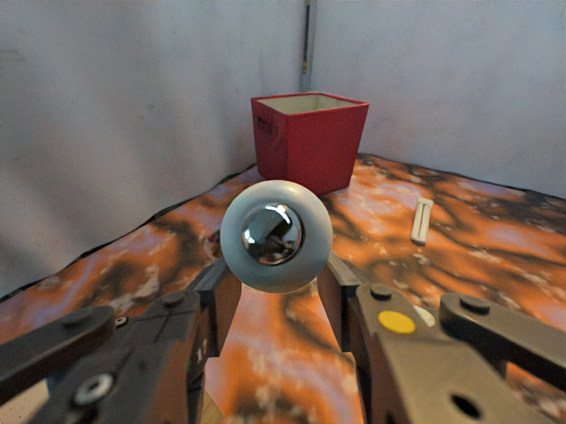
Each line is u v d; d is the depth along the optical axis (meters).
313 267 0.062
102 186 0.461
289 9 0.708
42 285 0.423
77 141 0.400
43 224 0.413
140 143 0.510
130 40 0.415
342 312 0.057
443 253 0.479
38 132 0.356
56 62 0.348
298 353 0.322
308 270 0.062
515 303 0.381
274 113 0.503
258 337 0.341
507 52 0.569
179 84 0.510
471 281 0.419
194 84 0.550
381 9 0.674
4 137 0.333
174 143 0.564
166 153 0.564
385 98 0.814
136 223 0.559
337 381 0.293
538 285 0.410
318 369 0.305
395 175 0.790
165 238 0.529
